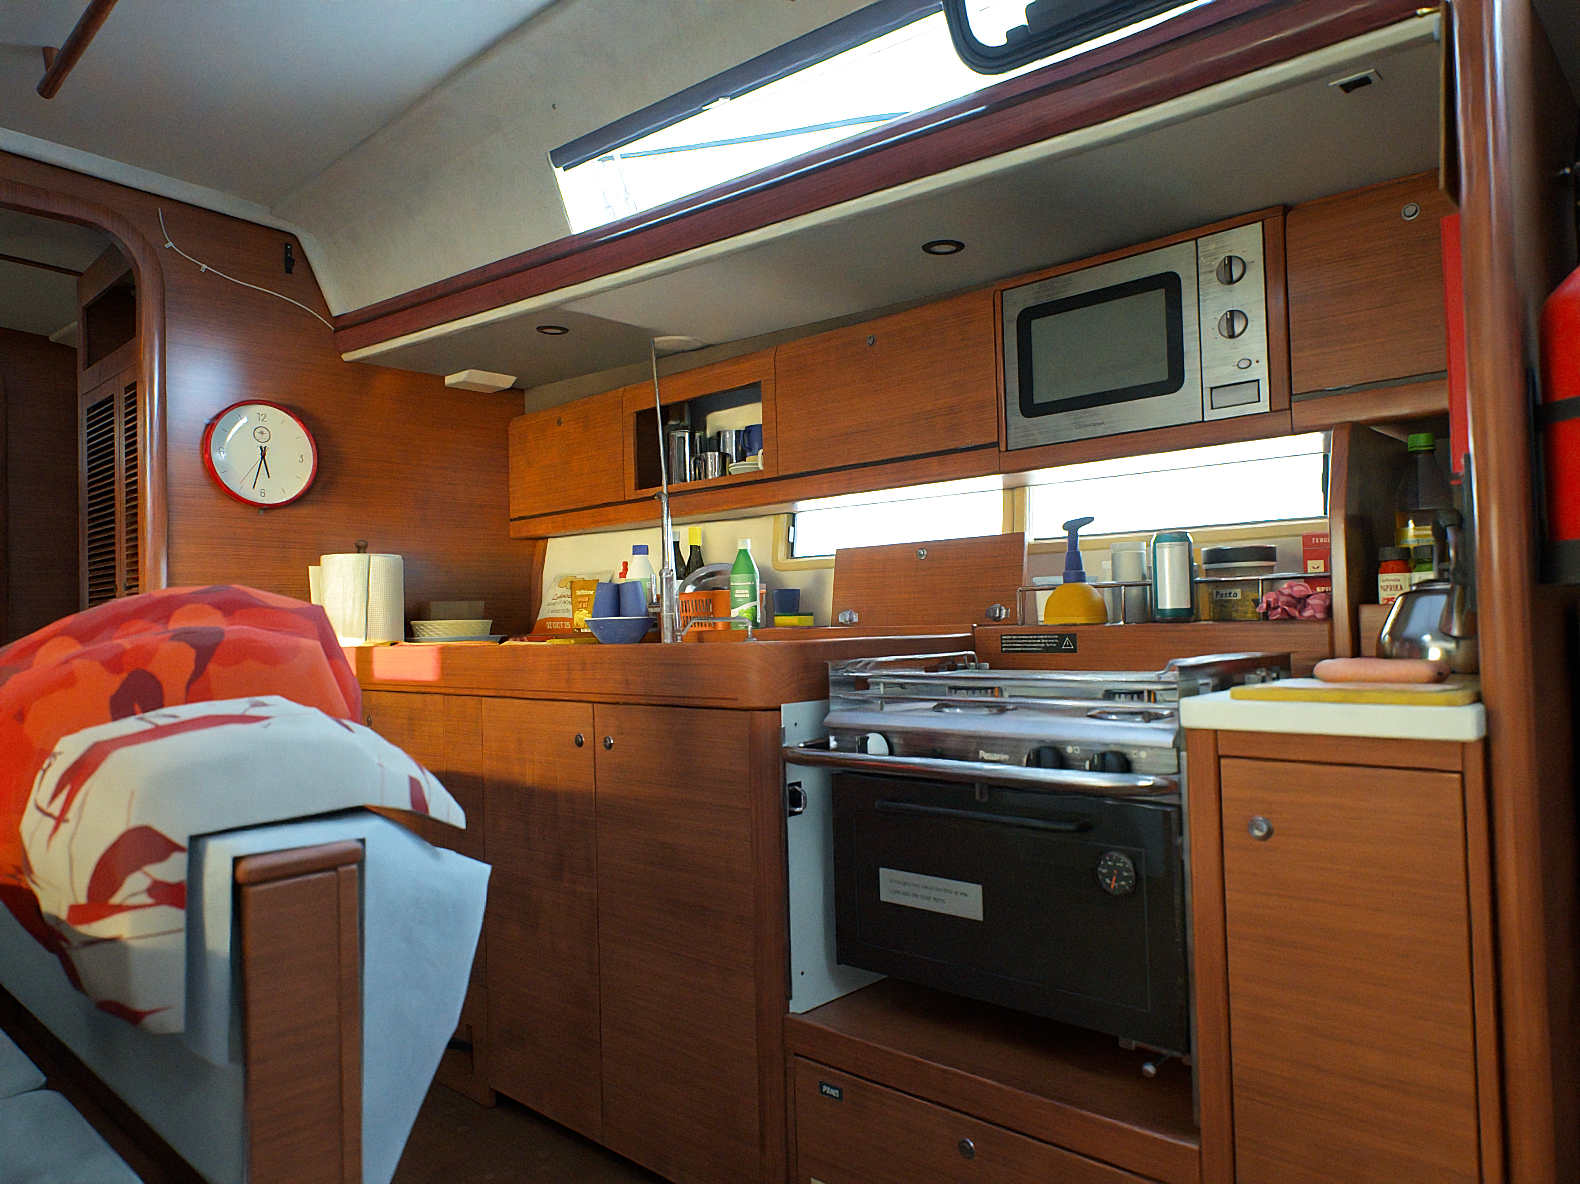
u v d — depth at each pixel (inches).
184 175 100.49
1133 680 50.83
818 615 104.81
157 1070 39.57
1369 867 40.43
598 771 73.45
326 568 106.38
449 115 88.34
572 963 75.50
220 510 104.30
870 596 93.80
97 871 32.57
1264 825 42.91
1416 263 62.01
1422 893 39.22
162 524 100.10
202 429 103.40
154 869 32.56
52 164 94.66
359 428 114.83
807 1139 60.04
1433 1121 38.96
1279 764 42.67
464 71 83.27
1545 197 45.75
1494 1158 37.67
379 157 95.53
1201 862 44.74
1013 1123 50.91
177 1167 45.29
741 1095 63.75
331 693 48.34
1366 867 40.50
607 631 96.83
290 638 47.53
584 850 74.55
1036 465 79.10
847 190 68.34
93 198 97.42
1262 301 67.99
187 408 102.50
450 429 122.68
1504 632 37.98
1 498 138.89
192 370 102.95
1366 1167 40.48
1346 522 59.98
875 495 95.07
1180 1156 45.34
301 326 110.73
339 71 83.71
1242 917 43.66
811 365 94.45
